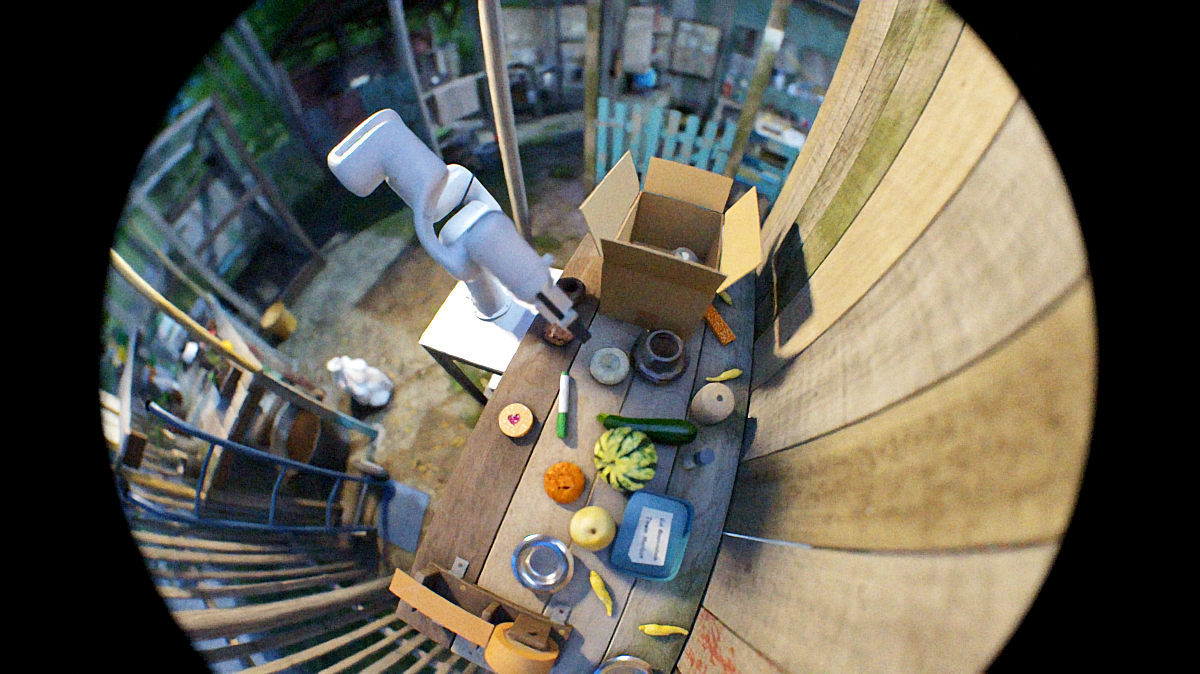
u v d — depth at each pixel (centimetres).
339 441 116.5
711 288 48.4
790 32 169.6
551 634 36.1
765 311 66.8
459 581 39.6
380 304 175.0
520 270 39.3
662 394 60.8
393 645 77.3
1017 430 6.1
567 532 47.1
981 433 9.4
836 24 126.9
